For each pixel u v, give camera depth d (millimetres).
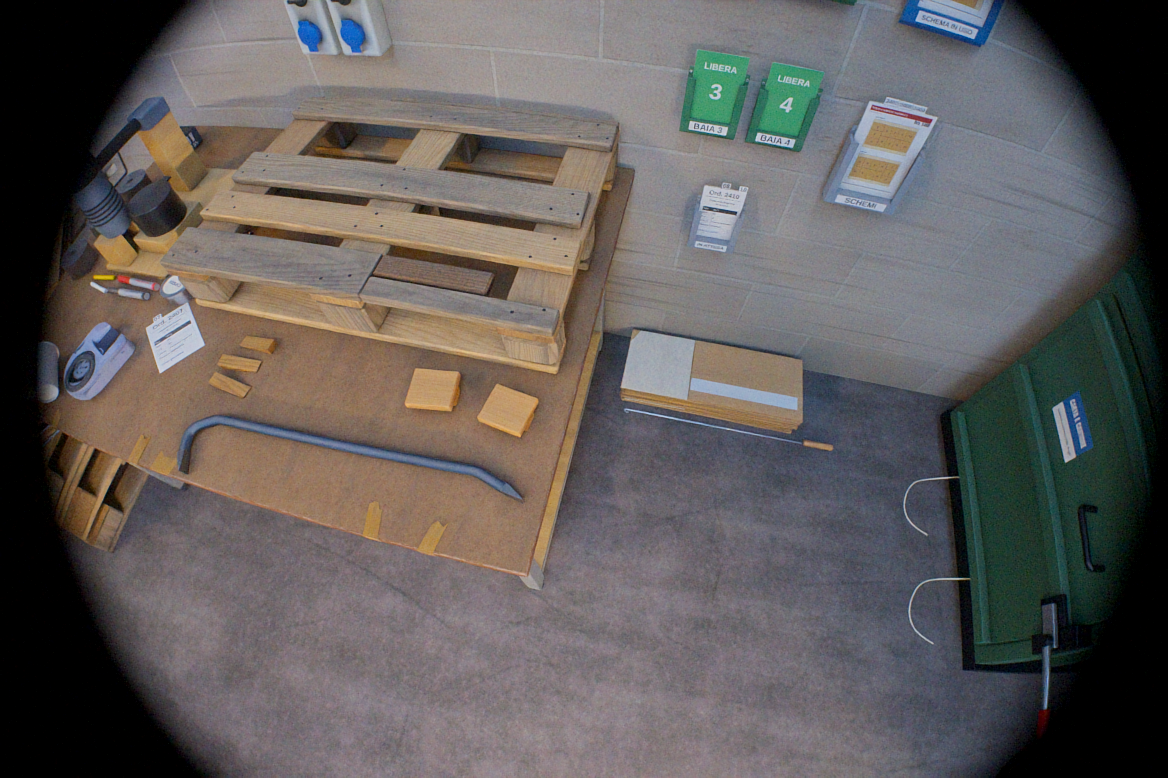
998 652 1176
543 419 855
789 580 1435
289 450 809
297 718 1197
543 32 979
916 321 1475
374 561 1425
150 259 1009
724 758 1196
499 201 929
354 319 876
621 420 1687
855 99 962
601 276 1025
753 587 1424
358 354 911
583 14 933
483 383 887
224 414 838
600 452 1625
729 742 1216
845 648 1338
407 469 801
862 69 906
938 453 1656
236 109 1270
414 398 830
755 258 1406
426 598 1380
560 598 1395
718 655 1328
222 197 931
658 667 1310
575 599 1395
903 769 1169
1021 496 1230
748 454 1637
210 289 892
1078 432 1068
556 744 1206
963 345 1514
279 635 1303
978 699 1253
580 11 929
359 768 1148
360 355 910
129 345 887
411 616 1353
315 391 868
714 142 1125
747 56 941
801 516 1535
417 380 848
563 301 836
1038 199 1027
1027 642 1082
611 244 1073
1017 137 924
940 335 1501
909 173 1000
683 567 1449
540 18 955
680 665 1314
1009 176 1005
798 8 840
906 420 1719
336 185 947
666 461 1616
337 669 1270
